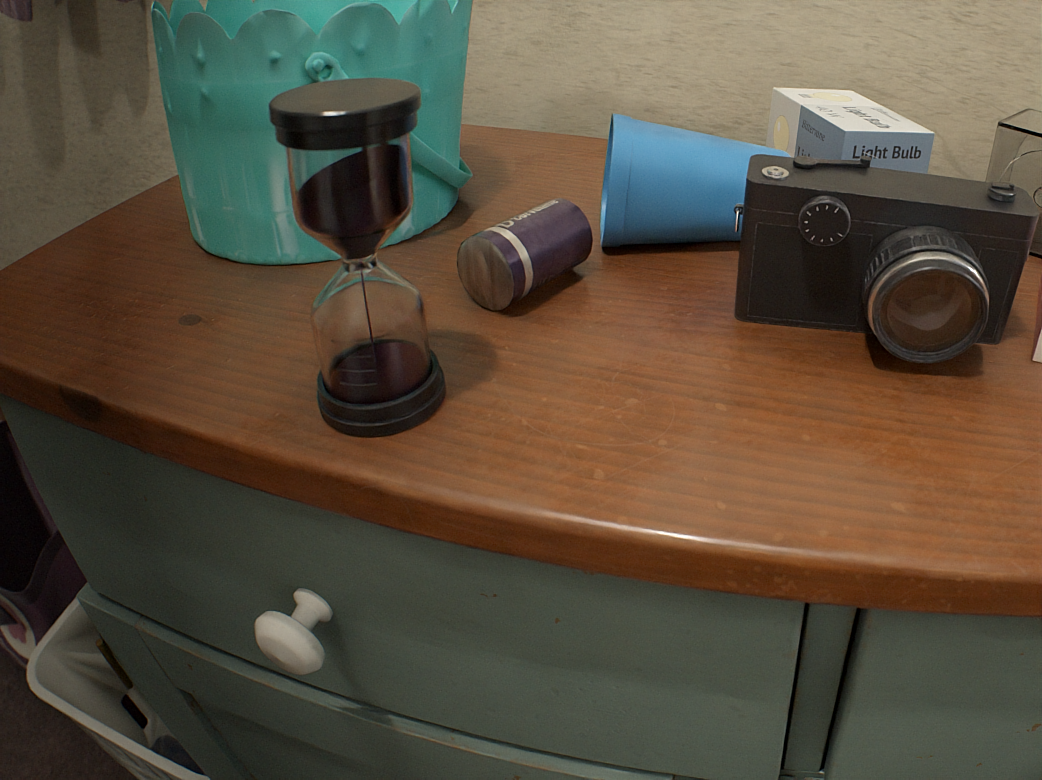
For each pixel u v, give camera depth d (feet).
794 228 1.010
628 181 1.147
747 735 0.925
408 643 0.847
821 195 0.984
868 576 0.702
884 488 0.800
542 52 1.791
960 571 0.709
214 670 0.899
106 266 0.834
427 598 0.803
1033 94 1.893
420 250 1.101
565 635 0.827
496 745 0.965
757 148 1.295
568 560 0.688
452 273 1.054
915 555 0.713
